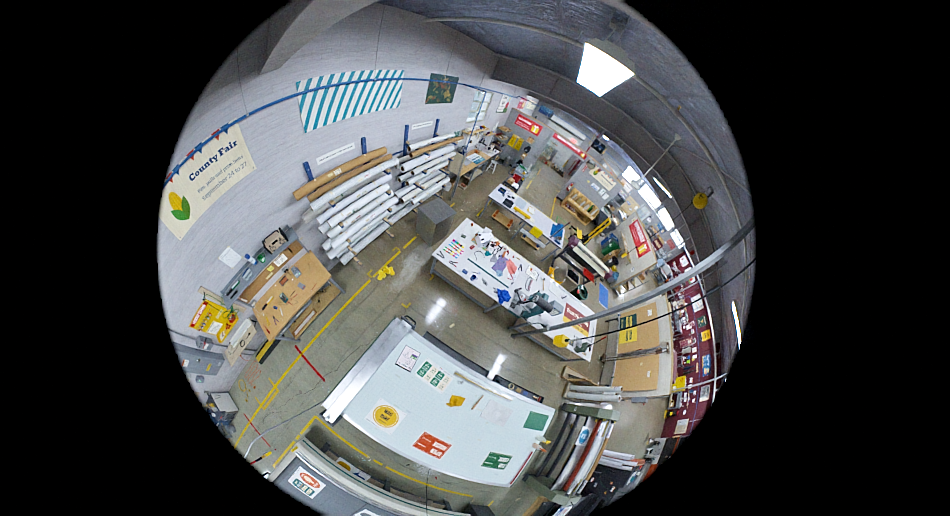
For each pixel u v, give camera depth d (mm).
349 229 2223
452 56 1805
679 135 704
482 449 1302
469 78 2572
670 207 4372
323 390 1765
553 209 6496
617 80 417
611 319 3889
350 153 1909
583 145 8360
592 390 2095
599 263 3667
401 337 1757
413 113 2323
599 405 2494
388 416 1367
